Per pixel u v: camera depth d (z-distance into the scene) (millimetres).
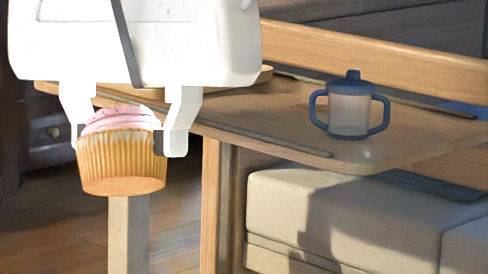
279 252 2942
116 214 2671
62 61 904
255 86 2507
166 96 856
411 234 2666
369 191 2849
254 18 834
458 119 2309
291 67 3020
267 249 2969
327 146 2102
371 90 2112
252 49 831
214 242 2976
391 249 2708
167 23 843
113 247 2694
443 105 3300
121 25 856
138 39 859
